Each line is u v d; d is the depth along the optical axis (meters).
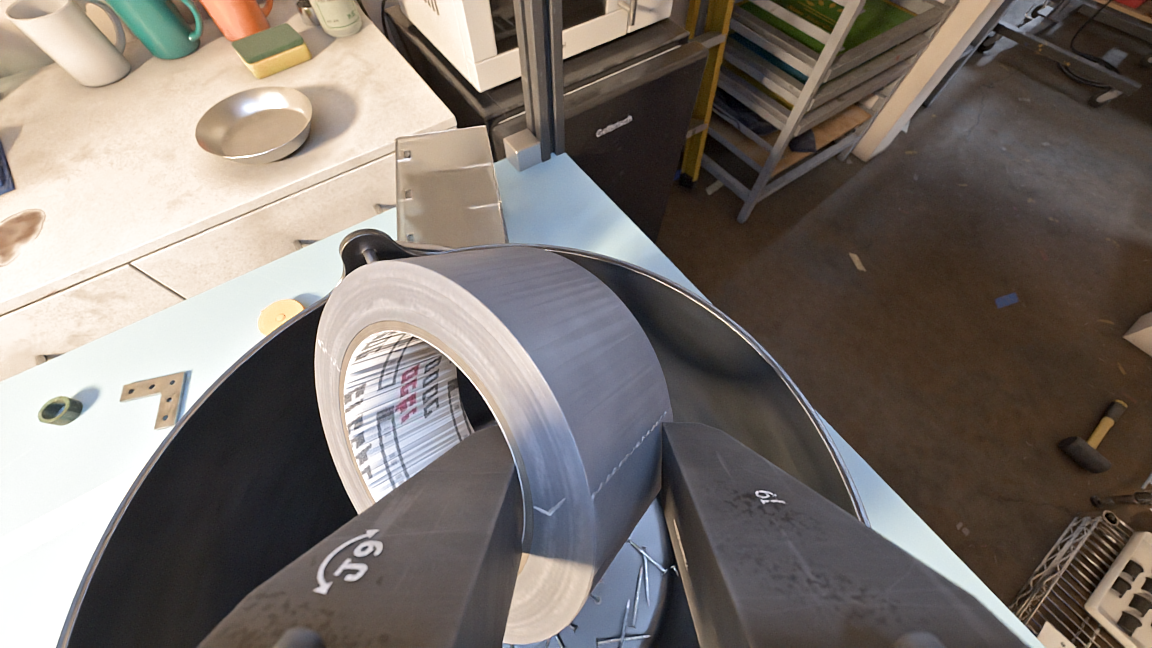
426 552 0.068
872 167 1.869
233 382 0.213
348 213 0.638
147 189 0.547
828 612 0.055
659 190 1.093
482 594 0.066
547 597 0.100
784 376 0.209
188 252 0.543
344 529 0.075
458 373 0.342
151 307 0.567
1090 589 1.112
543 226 0.549
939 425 1.318
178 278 0.560
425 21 0.745
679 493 0.092
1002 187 1.817
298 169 0.567
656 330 0.268
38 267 0.487
